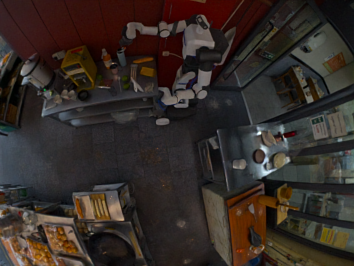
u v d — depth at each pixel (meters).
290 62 2.230
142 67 1.202
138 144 1.753
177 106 1.714
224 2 0.622
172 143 1.885
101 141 1.611
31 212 0.530
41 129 1.287
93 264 0.647
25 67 0.383
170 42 1.035
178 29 0.754
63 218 0.703
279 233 1.525
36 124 1.255
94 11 0.523
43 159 1.219
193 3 0.633
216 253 1.636
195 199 1.789
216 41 0.670
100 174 1.510
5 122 0.653
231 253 1.006
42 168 1.180
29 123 1.188
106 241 0.875
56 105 0.866
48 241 0.509
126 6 0.605
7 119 0.729
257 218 1.106
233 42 1.247
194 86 0.883
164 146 1.845
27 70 0.399
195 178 1.860
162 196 1.681
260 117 2.483
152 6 0.678
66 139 1.438
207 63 0.672
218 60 0.659
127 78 1.101
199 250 1.592
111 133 1.676
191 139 1.973
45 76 0.623
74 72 0.762
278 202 0.947
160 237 1.516
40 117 1.306
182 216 1.681
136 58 1.208
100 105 1.303
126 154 1.678
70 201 1.253
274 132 1.423
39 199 1.013
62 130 1.437
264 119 2.509
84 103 0.969
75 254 0.592
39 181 1.102
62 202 1.192
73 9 0.396
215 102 2.237
